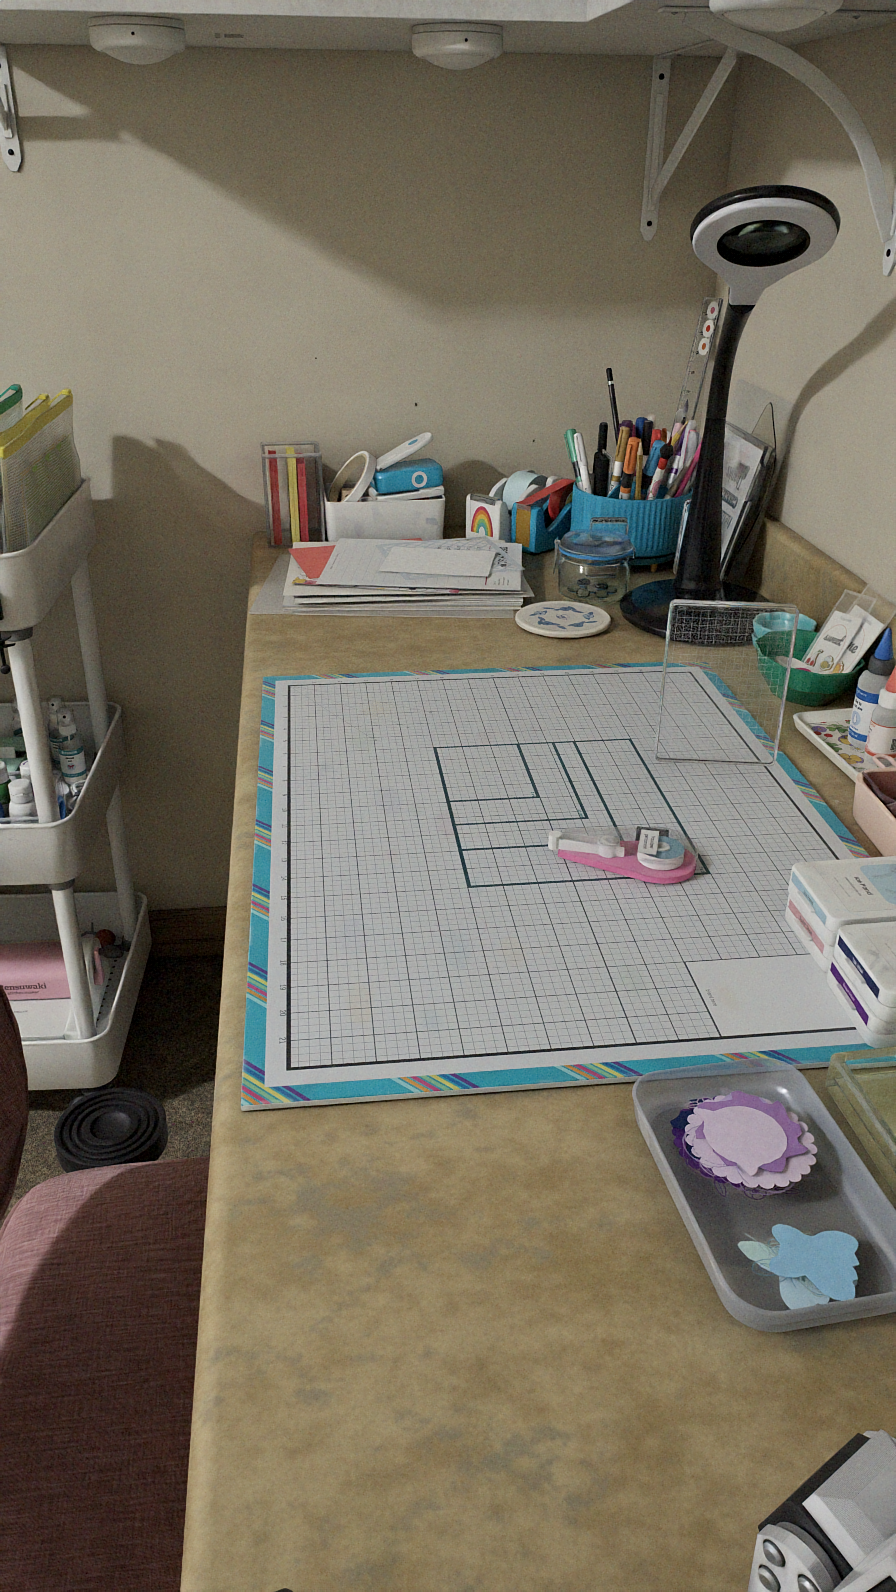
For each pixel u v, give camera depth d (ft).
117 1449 2.572
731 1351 1.686
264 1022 2.292
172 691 5.749
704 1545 1.448
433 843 2.900
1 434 4.215
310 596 4.473
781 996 2.375
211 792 6.038
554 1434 1.573
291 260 4.905
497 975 2.430
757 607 4.332
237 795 3.185
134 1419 2.634
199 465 5.254
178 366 5.047
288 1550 1.440
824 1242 1.806
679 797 3.120
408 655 4.062
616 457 4.805
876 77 3.691
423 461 5.191
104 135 4.611
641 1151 2.026
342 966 2.453
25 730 4.391
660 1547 1.446
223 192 4.755
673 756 3.336
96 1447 2.576
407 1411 1.601
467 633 4.257
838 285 4.018
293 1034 2.261
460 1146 2.034
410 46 4.422
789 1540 0.884
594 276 5.081
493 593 4.515
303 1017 2.306
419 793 3.130
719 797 3.122
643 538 4.784
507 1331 1.712
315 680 3.808
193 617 5.585
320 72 4.600
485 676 3.848
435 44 3.695
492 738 3.433
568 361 5.237
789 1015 2.322
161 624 5.582
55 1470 2.528
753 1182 1.883
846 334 3.979
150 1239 3.072
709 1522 1.473
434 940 2.538
